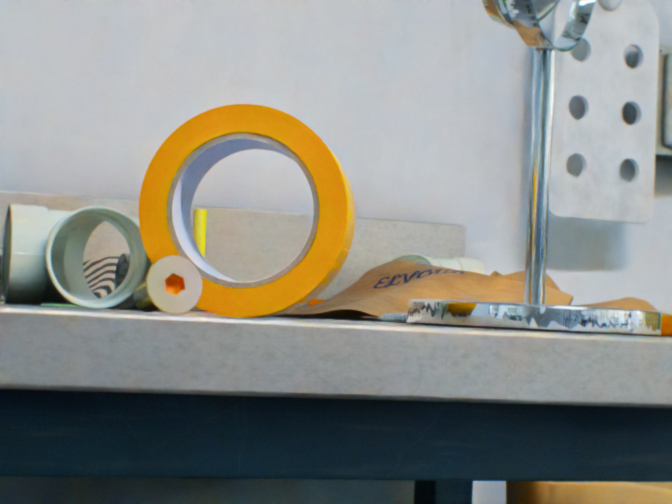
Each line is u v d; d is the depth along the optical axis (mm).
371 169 1589
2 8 1455
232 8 1536
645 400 956
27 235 968
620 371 950
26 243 967
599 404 945
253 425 912
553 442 984
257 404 913
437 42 1617
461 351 911
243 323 862
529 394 927
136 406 887
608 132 1616
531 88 1657
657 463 1012
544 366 931
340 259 961
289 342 872
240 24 1539
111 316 836
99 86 1487
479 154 1633
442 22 1619
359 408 937
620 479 1002
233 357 860
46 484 1465
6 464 860
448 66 1621
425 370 902
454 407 959
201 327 854
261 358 866
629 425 1005
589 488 1457
